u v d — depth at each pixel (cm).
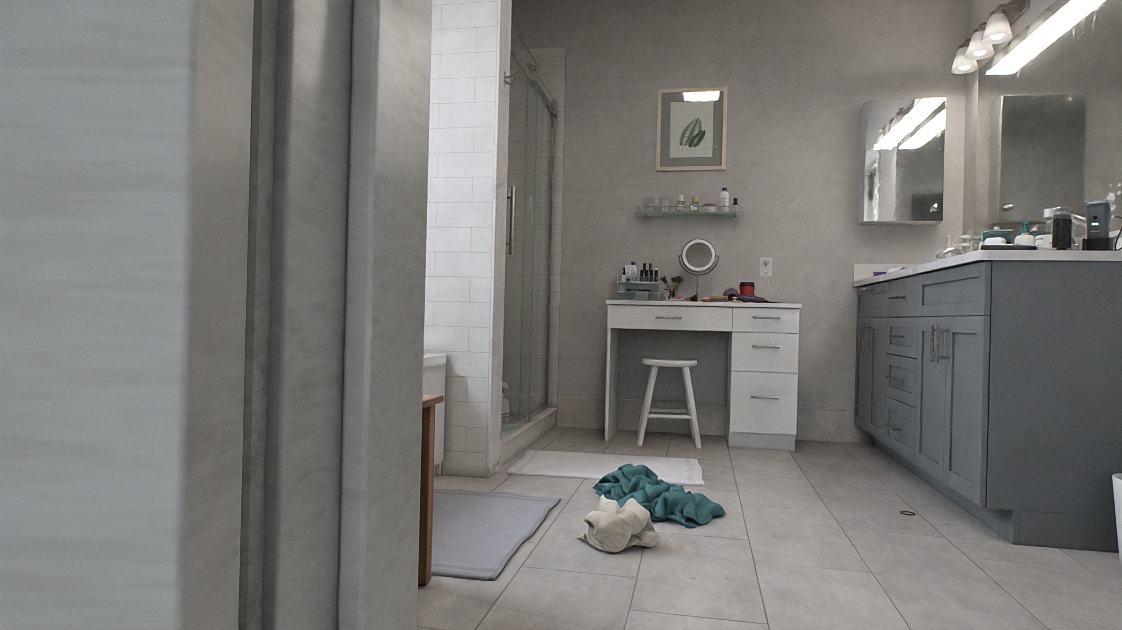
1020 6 317.2
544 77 431.8
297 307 23.6
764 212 407.6
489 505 244.0
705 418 412.1
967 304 232.3
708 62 414.2
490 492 260.8
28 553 17.1
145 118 17.1
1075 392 213.4
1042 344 215.2
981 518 240.7
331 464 26.0
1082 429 213.0
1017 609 167.0
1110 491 211.5
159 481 17.2
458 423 290.0
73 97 17.1
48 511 17.1
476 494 257.7
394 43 27.9
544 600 165.2
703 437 401.8
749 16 409.8
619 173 424.1
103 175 17.1
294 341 23.4
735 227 410.7
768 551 204.6
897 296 301.6
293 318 23.4
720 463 329.6
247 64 20.2
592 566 188.6
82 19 17.1
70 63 17.1
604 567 188.0
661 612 160.1
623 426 421.4
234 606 20.2
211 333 18.4
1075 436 213.4
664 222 418.7
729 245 411.3
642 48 421.8
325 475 25.6
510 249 309.5
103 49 17.1
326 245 25.3
